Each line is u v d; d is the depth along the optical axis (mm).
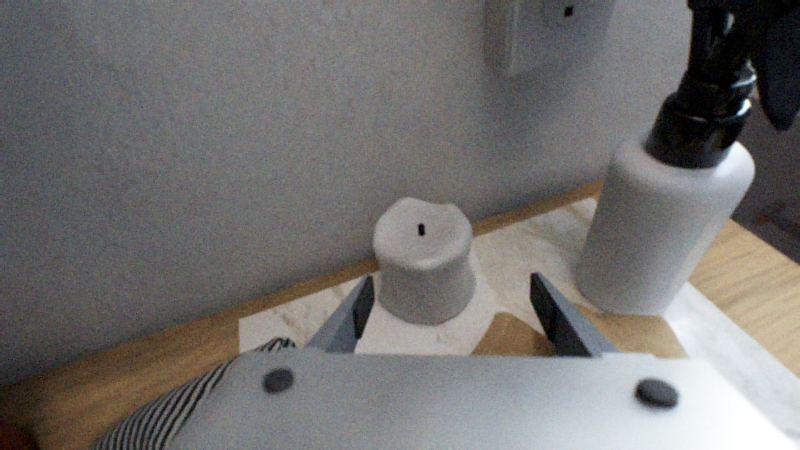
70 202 255
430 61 261
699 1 176
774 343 246
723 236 307
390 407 67
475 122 305
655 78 328
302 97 253
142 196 267
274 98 248
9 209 247
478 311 298
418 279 255
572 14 230
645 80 326
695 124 181
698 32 183
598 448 55
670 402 61
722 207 195
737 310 265
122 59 211
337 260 366
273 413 68
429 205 292
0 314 298
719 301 271
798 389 226
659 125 197
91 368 325
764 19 144
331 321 127
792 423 216
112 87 218
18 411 309
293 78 243
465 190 352
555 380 70
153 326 354
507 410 64
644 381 65
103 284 307
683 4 288
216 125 249
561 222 345
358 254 368
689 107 183
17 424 301
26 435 282
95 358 332
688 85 180
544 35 236
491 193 365
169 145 249
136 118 233
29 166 234
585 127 343
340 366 79
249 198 293
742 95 171
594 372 71
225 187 281
